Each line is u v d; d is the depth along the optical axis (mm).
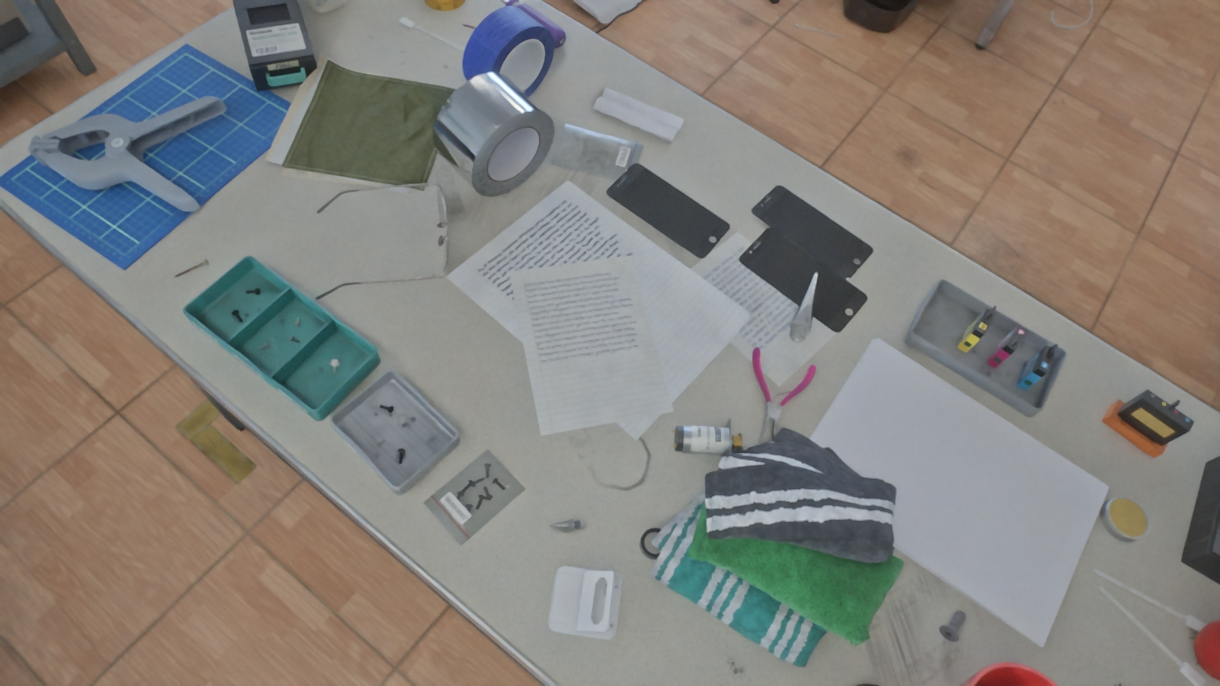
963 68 2408
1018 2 2602
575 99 1084
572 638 739
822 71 2338
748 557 740
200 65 1046
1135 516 842
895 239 1016
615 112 1073
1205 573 823
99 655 1397
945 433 879
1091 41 2537
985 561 810
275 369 841
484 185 944
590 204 995
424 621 1479
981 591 794
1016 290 995
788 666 745
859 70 2357
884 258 999
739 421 867
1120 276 2058
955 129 2271
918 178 2161
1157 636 792
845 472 813
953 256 1011
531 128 928
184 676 1394
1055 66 2456
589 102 1084
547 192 999
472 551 770
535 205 987
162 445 1596
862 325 945
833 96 2290
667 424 857
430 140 1018
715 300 932
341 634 1454
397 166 991
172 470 1573
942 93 2342
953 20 2520
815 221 1015
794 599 721
